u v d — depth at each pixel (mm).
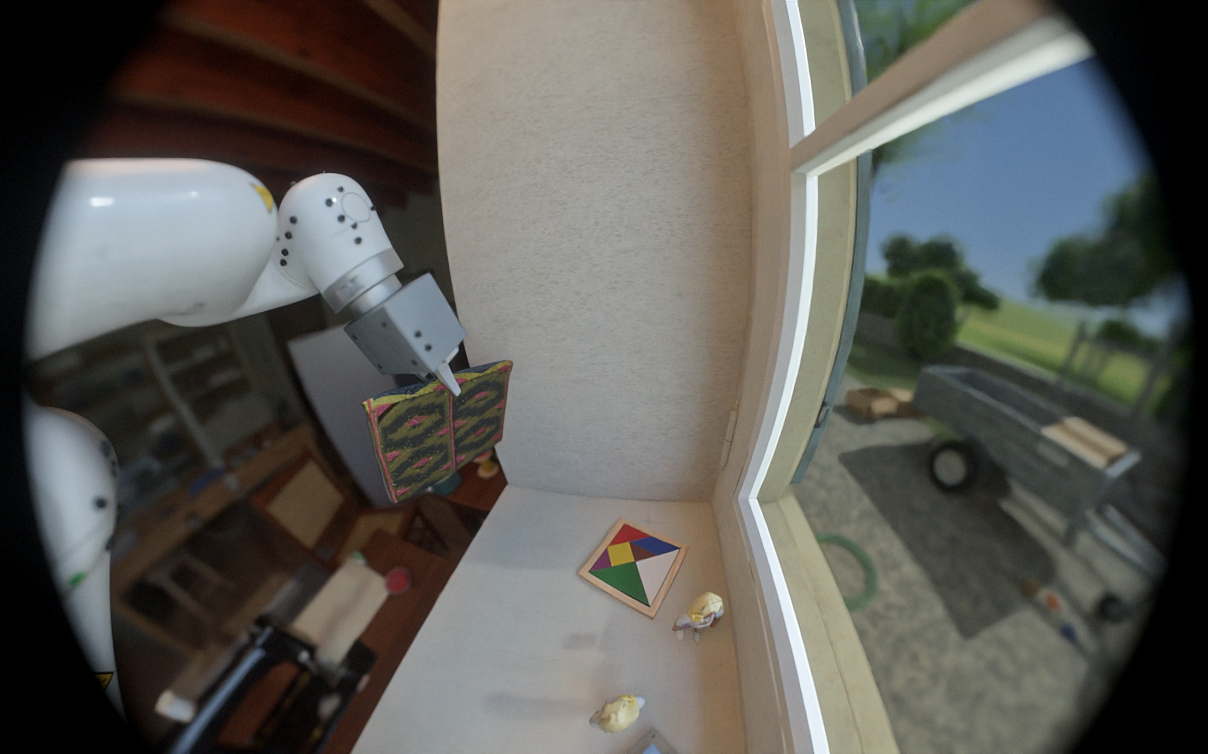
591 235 280
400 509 931
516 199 269
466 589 286
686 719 139
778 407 218
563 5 131
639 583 297
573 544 374
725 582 288
